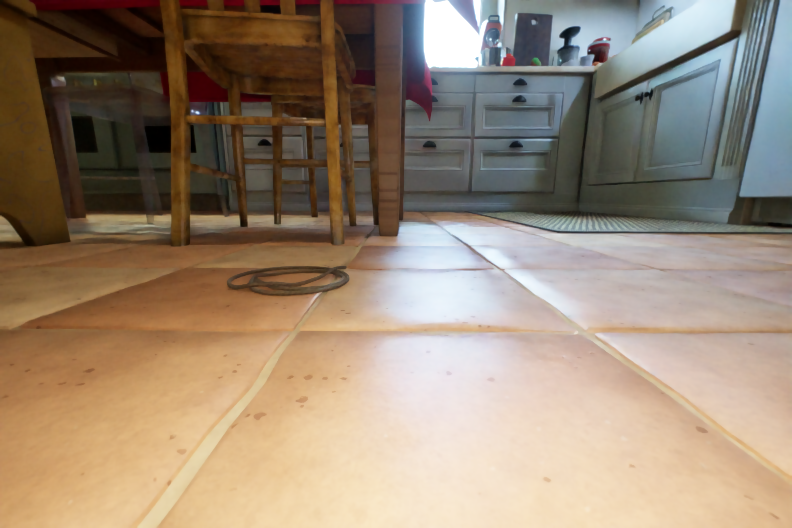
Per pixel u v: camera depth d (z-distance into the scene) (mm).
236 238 799
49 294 341
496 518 105
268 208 2241
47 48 1186
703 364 203
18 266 484
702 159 1360
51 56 1254
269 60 874
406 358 209
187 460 133
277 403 162
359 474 121
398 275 431
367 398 167
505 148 2197
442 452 132
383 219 843
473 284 389
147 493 114
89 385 178
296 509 107
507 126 2183
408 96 1424
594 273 443
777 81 1097
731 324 267
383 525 102
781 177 1084
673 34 1473
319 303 321
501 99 2136
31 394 169
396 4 736
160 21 1220
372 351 218
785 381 185
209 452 137
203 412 155
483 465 126
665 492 115
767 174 1125
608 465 126
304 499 111
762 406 163
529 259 542
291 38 683
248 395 177
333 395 169
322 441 137
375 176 1152
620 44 2649
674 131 1516
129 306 304
